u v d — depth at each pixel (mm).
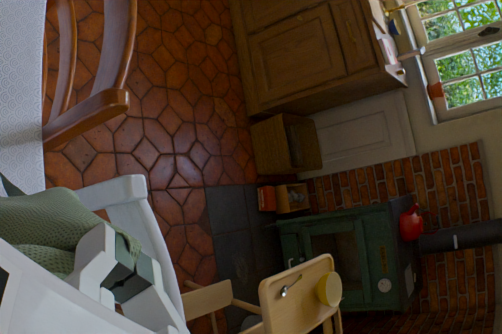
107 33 553
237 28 2344
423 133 2091
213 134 2025
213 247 1856
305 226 1982
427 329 1752
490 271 1790
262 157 2263
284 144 2125
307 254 1945
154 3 1848
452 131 1978
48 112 1293
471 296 1850
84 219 161
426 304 2026
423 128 2091
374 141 2270
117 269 124
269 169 2196
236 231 2015
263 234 2188
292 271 984
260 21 2212
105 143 1483
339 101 2274
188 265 1701
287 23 2093
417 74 2102
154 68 1776
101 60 545
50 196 211
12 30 502
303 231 1961
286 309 950
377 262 1729
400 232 1706
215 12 2258
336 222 1871
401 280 1630
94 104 481
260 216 2200
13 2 505
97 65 1512
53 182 1266
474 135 1894
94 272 104
